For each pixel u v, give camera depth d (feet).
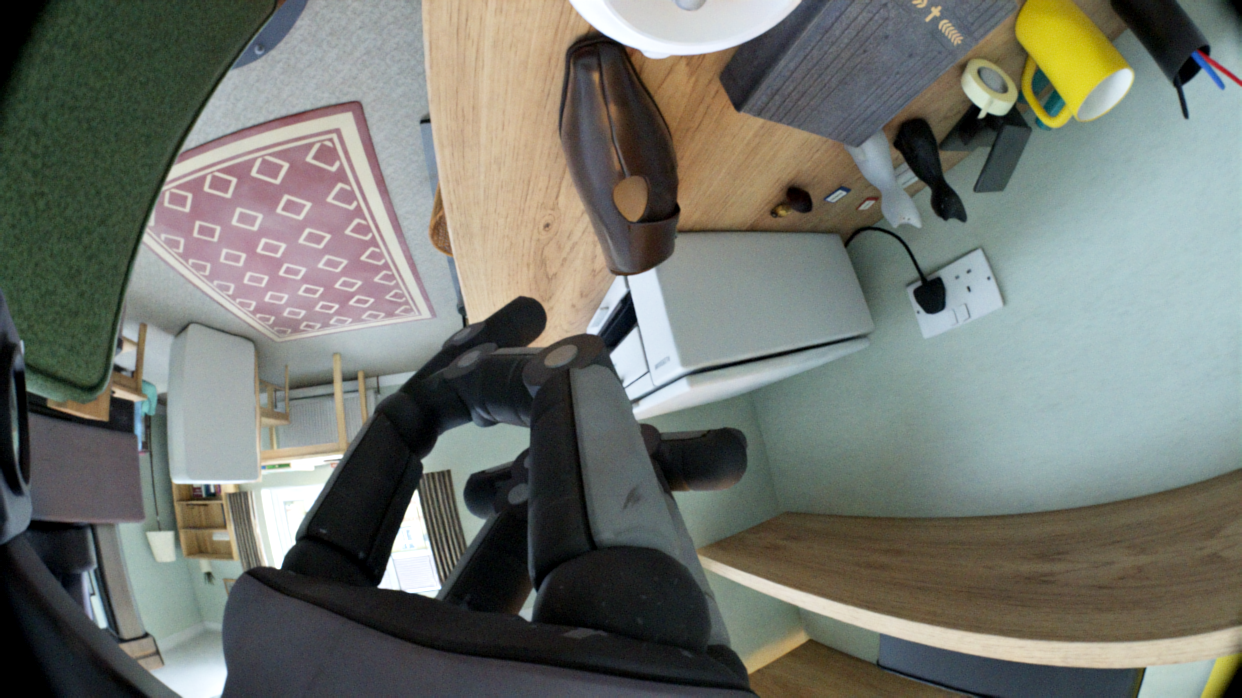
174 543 5.043
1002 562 0.893
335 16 1.687
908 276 1.704
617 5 0.282
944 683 0.715
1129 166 0.530
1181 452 0.382
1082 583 0.492
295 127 2.404
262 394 8.760
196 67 0.323
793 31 0.559
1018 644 0.504
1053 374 1.011
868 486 2.069
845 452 2.248
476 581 0.253
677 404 2.028
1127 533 0.476
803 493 2.652
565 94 0.744
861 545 1.689
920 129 0.969
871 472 2.047
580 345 0.256
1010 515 1.159
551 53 0.643
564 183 1.076
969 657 0.667
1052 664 0.374
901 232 1.696
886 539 1.626
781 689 1.989
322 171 3.058
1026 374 1.140
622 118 0.746
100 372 0.219
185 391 3.750
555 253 1.466
